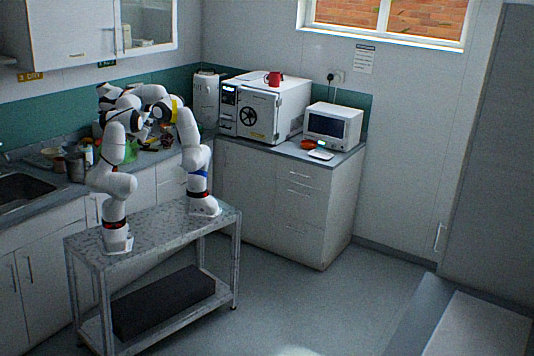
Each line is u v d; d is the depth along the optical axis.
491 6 3.042
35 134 3.084
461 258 2.098
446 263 2.142
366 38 3.498
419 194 3.682
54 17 2.635
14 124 2.942
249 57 4.072
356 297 3.430
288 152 3.444
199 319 3.118
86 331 2.750
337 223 3.675
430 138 3.503
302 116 3.779
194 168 2.690
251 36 3.998
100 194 2.858
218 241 3.985
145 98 2.725
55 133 3.211
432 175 3.582
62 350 2.805
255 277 3.568
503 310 1.967
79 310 2.738
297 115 3.698
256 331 3.052
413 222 3.780
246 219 3.832
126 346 2.666
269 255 3.845
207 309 3.014
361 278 3.643
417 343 1.767
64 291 2.813
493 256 2.023
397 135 3.623
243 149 3.626
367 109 3.676
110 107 2.806
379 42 3.455
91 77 3.349
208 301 3.057
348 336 3.065
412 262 3.882
